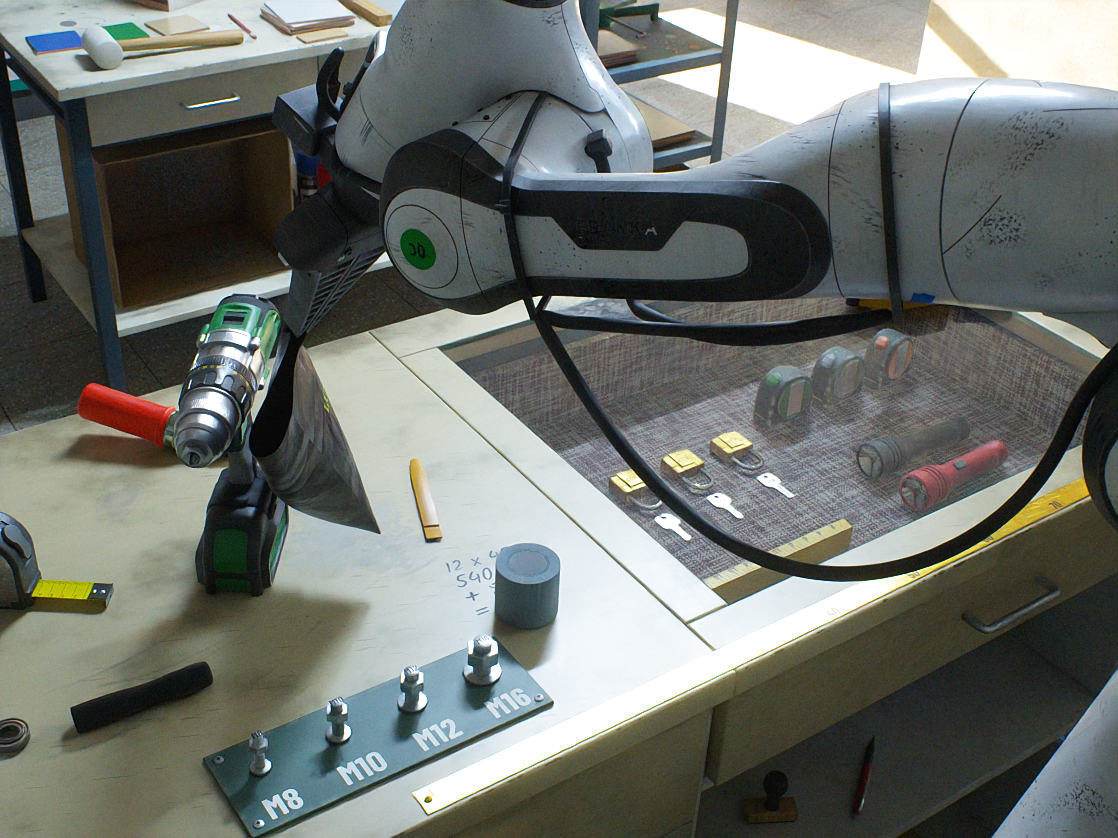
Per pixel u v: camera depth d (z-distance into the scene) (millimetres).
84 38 2754
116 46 2716
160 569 1245
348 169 870
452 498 1351
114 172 3206
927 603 1332
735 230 667
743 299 686
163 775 1050
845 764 1718
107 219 2935
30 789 1032
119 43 2759
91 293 2939
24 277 3572
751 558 660
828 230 658
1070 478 1422
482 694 1129
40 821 1008
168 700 1114
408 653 1171
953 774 1712
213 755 1063
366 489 1357
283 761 1061
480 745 1089
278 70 2902
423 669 1150
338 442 1137
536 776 1076
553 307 1670
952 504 1377
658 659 1178
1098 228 605
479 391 1510
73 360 3252
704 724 1206
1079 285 625
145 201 3285
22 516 1299
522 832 1128
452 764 1072
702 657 1180
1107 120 610
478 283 747
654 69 3325
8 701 1105
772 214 655
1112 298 627
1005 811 2044
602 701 1134
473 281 746
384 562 1266
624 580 1261
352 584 1240
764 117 4699
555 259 719
